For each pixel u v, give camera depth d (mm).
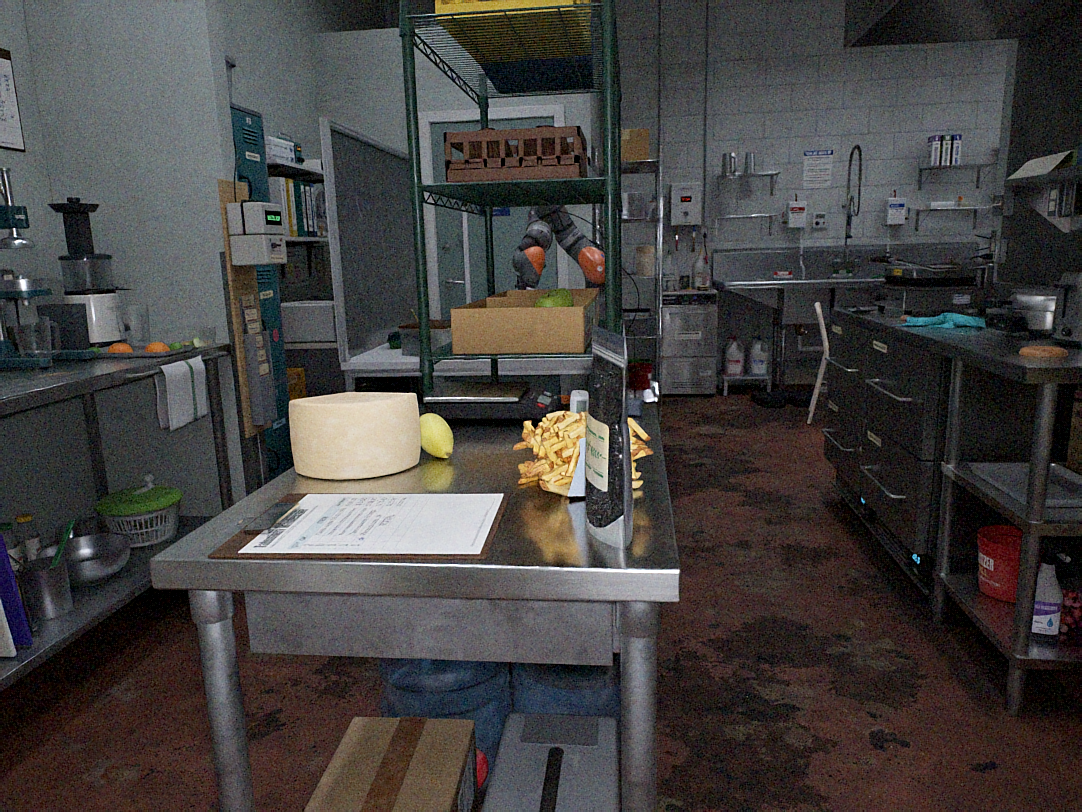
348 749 1305
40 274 2694
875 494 2869
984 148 6143
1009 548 2171
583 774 1210
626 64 6331
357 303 3778
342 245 3577
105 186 2716
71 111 2675
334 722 2028
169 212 2708
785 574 2851
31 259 2654
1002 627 2072
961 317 2628
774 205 6418
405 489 1117
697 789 1737
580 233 4197
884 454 2764
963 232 6288
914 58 6072
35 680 2277
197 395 2424
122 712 2101
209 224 2700
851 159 6138
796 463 4282
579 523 957
